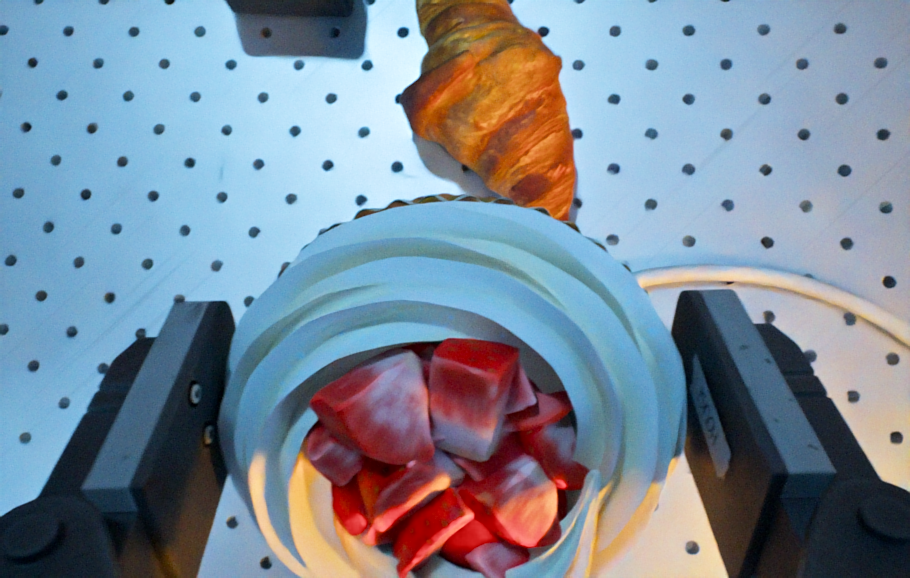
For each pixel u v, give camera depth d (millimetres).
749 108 366
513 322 92
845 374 346
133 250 382
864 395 344
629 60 374
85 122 394
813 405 94
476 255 94
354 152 380
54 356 378
